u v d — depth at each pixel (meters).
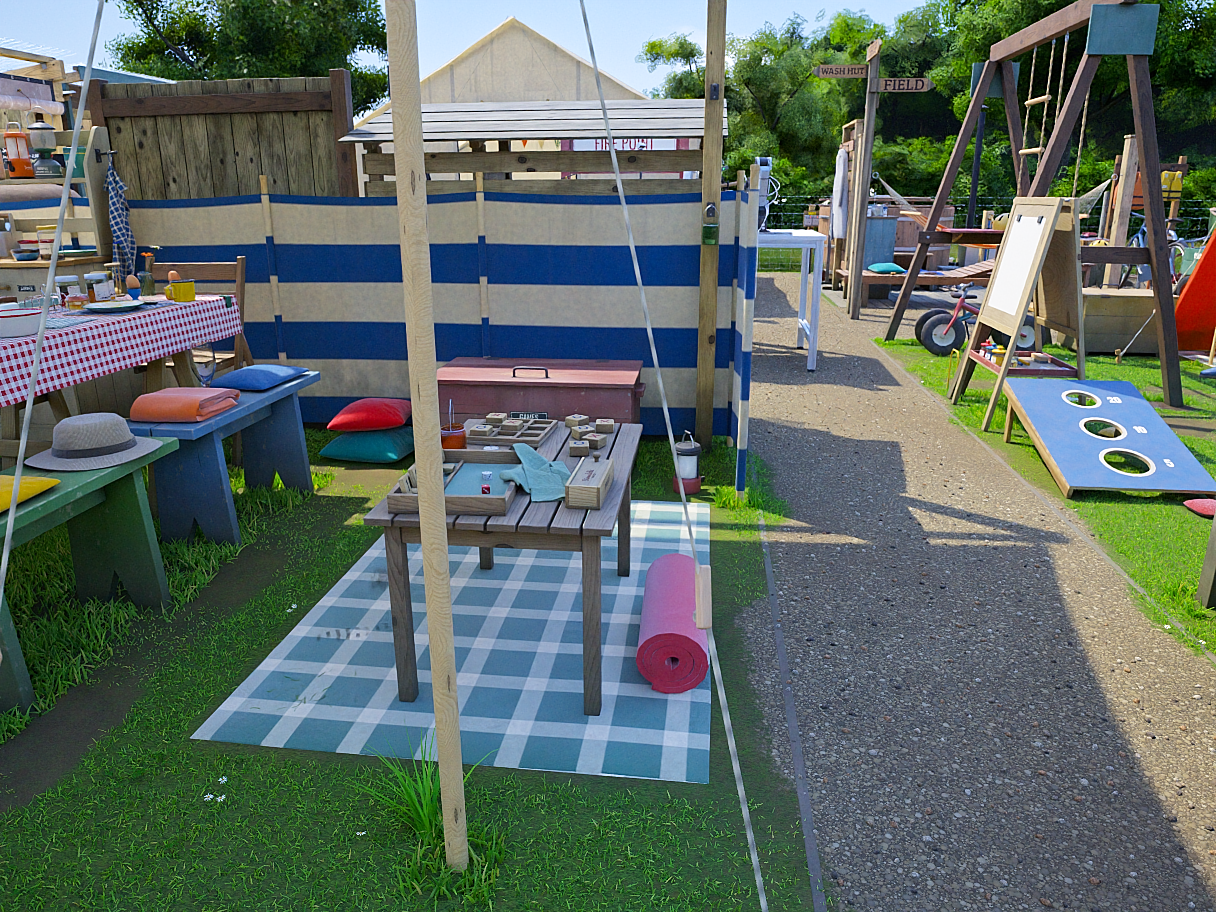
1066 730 1.764
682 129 3.501
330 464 3.551
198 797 1.574
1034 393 3.682
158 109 3.780
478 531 1.733
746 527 2.856
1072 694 1.893
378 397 3.966
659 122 3.611
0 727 1.764
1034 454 3.635
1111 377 5.192
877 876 1.388
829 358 5.815
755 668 2.013
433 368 1.155
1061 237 3.889
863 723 1.799
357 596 2.372
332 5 30.853
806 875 1.392
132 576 2.290
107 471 2.056
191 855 1.432
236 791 1.585
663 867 1.412
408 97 1.044
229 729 1.774
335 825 1.507
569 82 8.083
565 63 8.036
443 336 3.828
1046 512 2.989
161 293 3.554
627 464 2.051
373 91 37.425
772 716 1.826
